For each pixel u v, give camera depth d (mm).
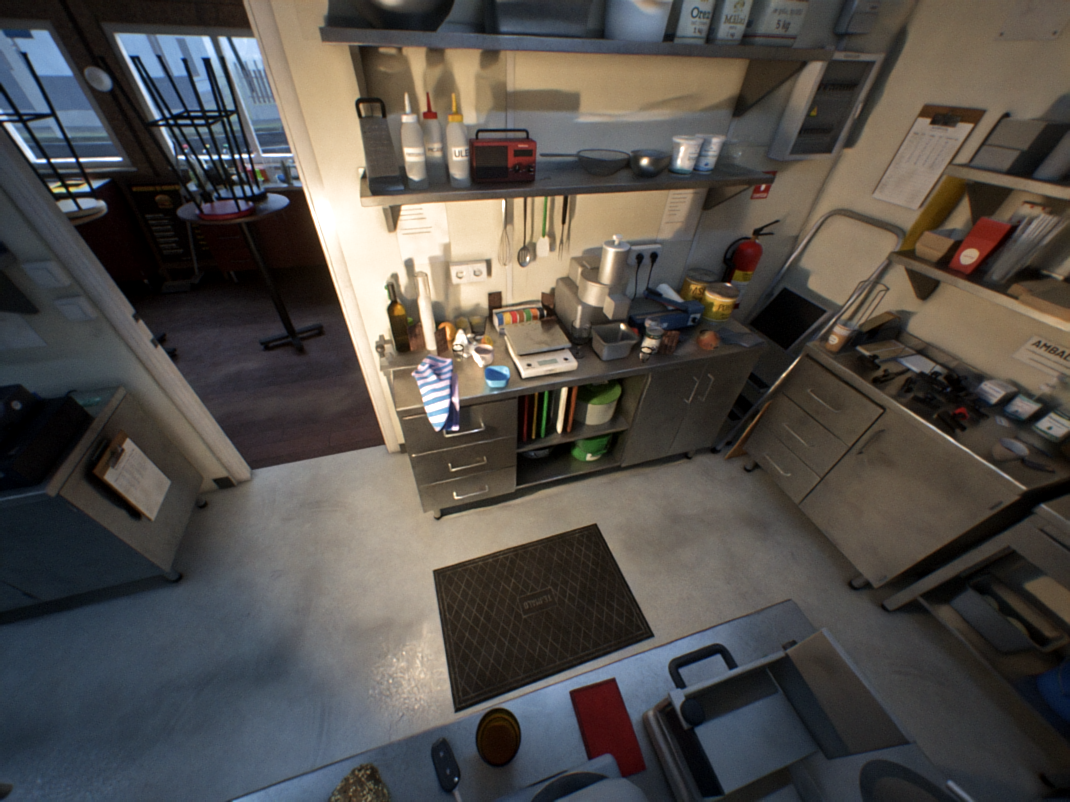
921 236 1471
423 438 1574
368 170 1233
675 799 682
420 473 1712
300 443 2439
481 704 1483
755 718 685
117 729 1404
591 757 715
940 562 1742
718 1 1243
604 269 1534
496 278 1813
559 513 2111
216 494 2147
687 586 1835
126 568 1580
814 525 2094
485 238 1676
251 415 2613
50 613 1682
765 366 2532
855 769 670
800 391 1871
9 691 1478
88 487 1371
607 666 829
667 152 1507
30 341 1446
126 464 1521
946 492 1395
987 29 1382
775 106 1657
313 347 3224
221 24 3122
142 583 1784
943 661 1629
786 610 922
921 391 1526
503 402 1569
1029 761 1399
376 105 1285
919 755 686
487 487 1903
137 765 1335
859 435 1646
